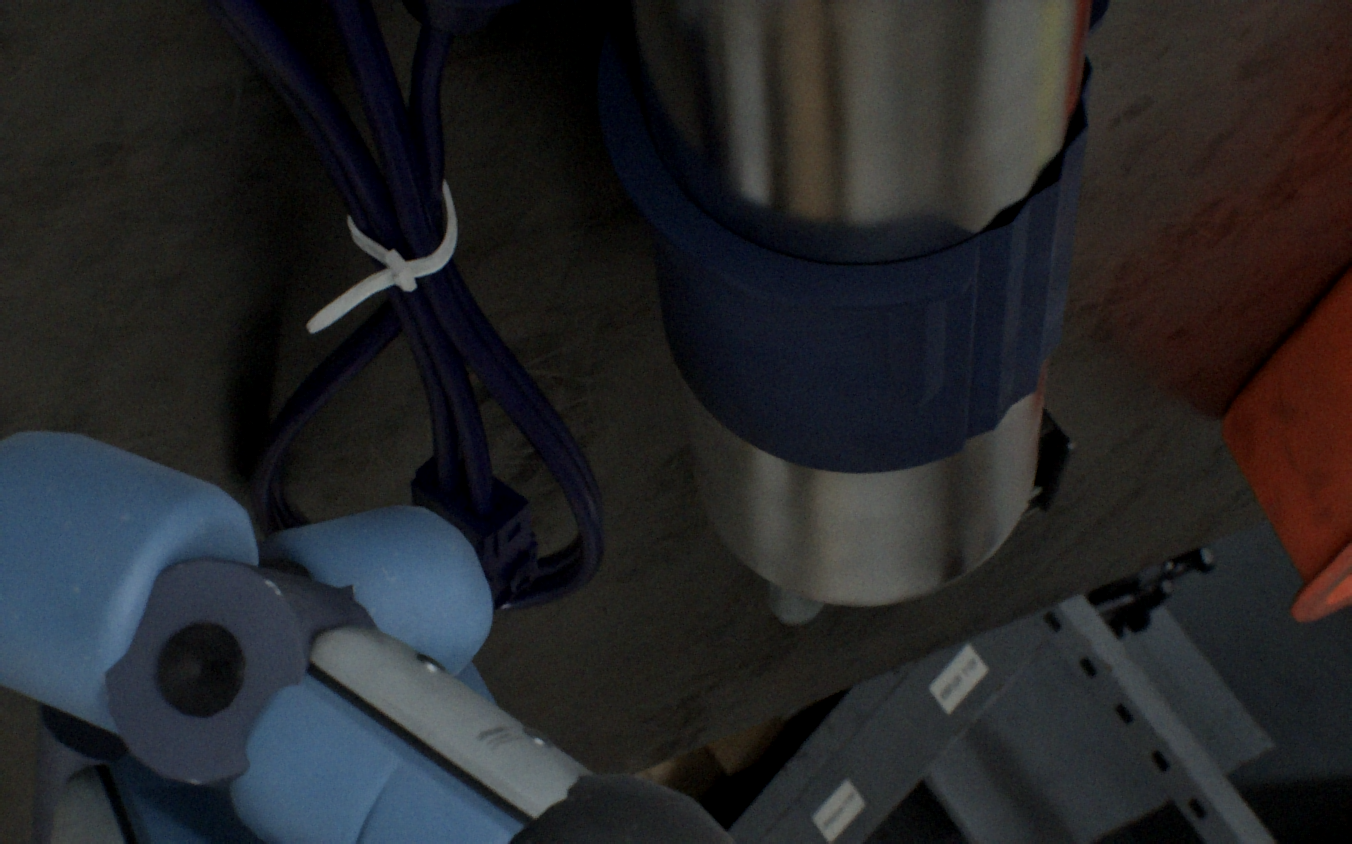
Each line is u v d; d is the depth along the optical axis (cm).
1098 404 58.6
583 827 16.1
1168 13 43.5
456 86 32.5
